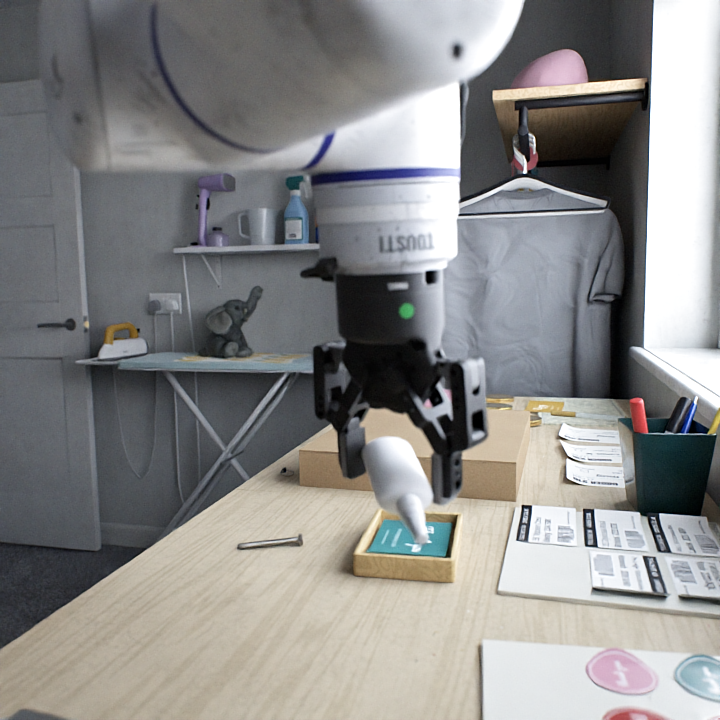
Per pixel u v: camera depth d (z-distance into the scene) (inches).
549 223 69.40
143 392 117.93
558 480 36.86
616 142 83.81
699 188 58.34
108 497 121.99
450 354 73.22
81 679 18.80
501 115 69.24
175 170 15.05
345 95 9.84
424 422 18.27
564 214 67.29
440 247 17.41
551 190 69.36
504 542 28.21
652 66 58.24
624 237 75.74
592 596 22.91
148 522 120.46
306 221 102.80
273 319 110.51
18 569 112.24
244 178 109.19
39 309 115.78
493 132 98.93
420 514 17.55
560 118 70.92
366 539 26.65
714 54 56.99
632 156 69.98
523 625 21.37
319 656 19.77
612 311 87.08
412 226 16.87
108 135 13.09
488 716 16.67
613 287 68.33
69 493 118.64
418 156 16.47
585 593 23.14
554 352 71.36
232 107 11.58
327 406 20.96
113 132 13.08
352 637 20.81
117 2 12.51
